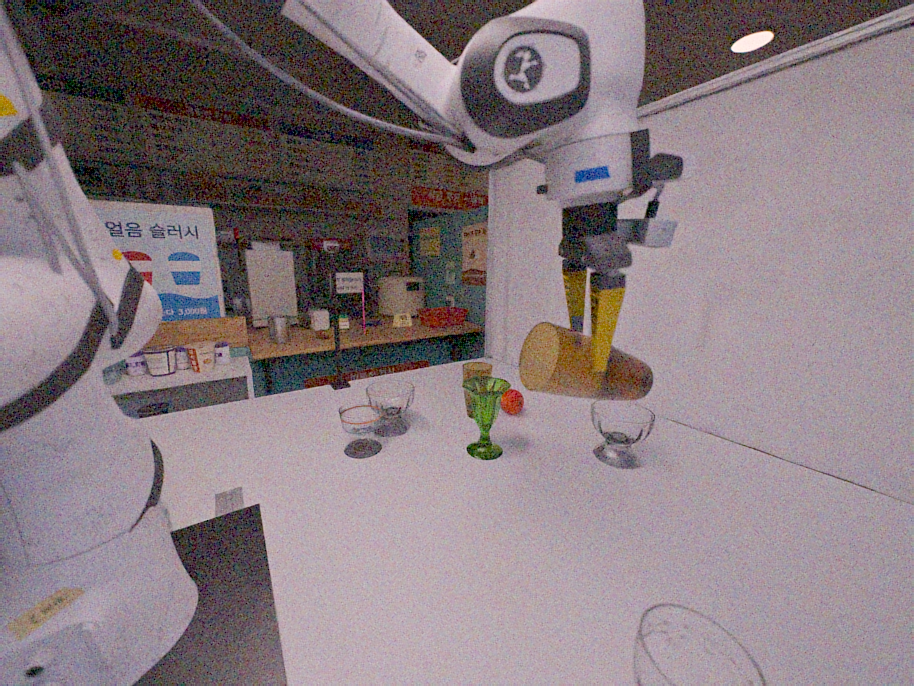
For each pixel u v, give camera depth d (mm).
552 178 342
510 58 267
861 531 560
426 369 1428
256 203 3007
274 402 1083
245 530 500
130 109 2644
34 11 295
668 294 933
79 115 2501
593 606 436
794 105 696
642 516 593
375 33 340
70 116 2479
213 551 463
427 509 609
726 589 460
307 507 614
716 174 819
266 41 2260
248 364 1347
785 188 720
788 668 370
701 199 847
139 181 2743
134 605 321
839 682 357
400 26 347
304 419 964
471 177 4359
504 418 972
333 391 1178
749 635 402
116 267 326
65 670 290
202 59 2459
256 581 419
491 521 581
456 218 1994
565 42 266
